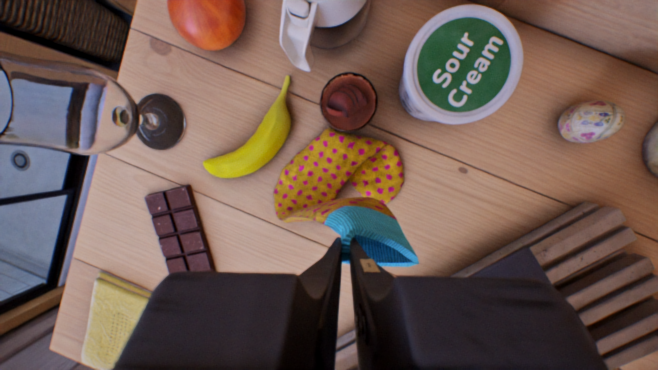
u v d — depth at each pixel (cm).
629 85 28.8
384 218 16.3
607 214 27.2
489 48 22.0
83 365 112.6
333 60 31.1
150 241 36.4
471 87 22.5
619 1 22.5
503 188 31.5
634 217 30.7
